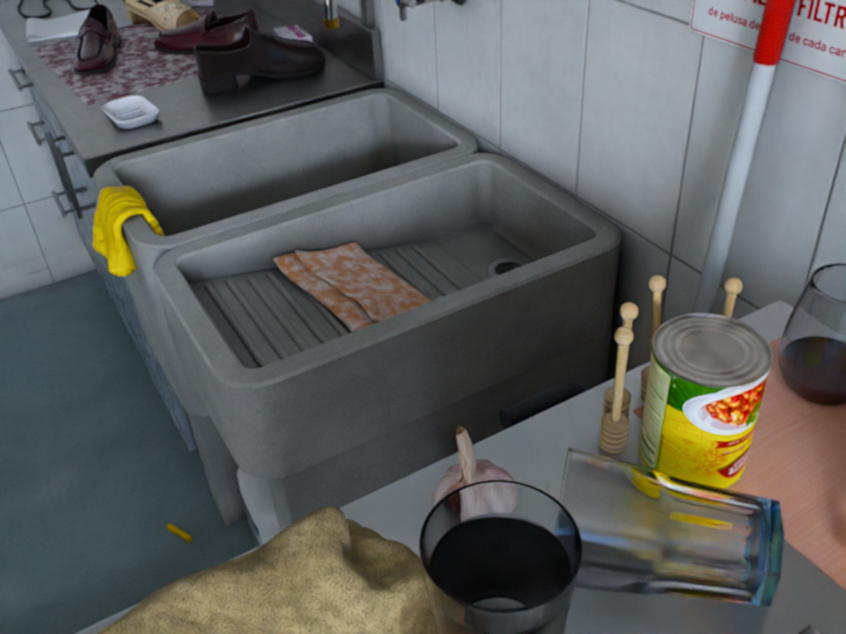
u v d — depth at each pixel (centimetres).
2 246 265.9
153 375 206.6
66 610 177.8
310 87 167.3
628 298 123.5
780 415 64.4
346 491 113.2
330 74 172.5
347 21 170.0
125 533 193.6
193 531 193.0
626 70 107.3
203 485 204.3
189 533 192.6
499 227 141.4
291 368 97.2
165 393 194.1
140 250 122.5
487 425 121.9
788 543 55.0
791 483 59.0
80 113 162.8
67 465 212.2
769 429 63.3
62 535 194.1
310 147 161.2
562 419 65.4
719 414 54.0
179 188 151.7
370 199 130.0
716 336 56.8
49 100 169.2
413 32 152.4
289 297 119.1
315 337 112.0
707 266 98.3
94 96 169.4
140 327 191.7
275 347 108.5
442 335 106.1
